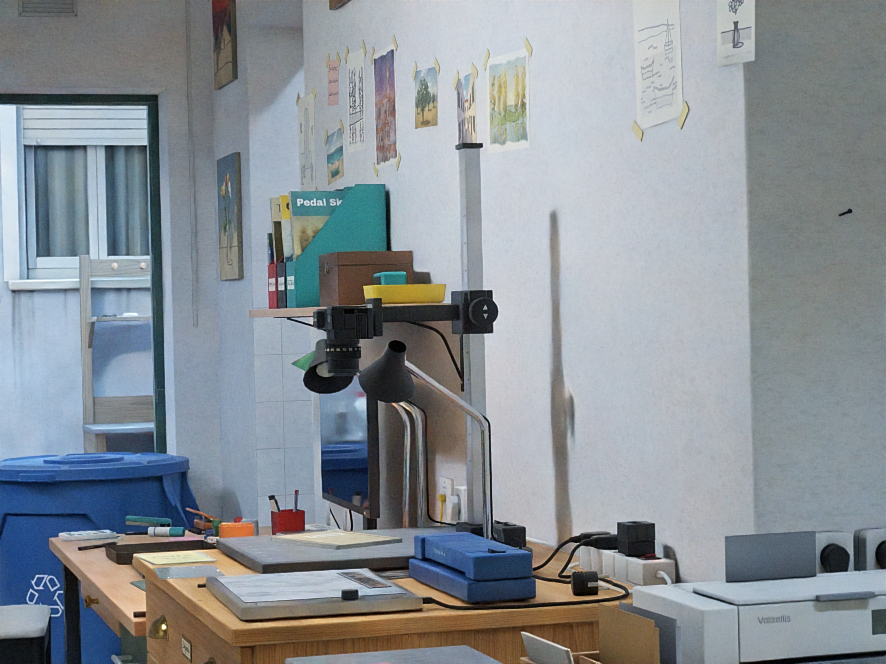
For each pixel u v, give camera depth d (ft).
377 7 16.149
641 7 10.904
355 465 14.954
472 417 11.556
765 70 9.745
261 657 9.501
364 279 14.692
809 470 9.814
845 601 8.669
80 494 21.008
